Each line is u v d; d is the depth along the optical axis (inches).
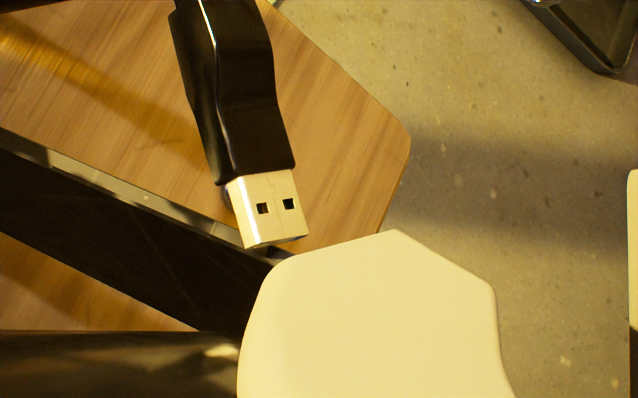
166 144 15.20
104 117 14.83
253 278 11.81
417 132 62.74
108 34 15.06
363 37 62.04
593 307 66.99
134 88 15.11
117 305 14.47
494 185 64.81
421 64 63.70
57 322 14.04
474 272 63.03
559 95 68.57
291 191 11.62
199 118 11.55
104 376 9.34
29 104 14.34
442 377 4.96
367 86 61.60
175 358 9.61
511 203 65.21
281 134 11.68
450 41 65.04
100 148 14.73
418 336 5.31
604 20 71.17
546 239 66.06
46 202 12.01
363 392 4.95
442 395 4.84
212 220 11.64
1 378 9.30
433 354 5.14
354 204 16.52
